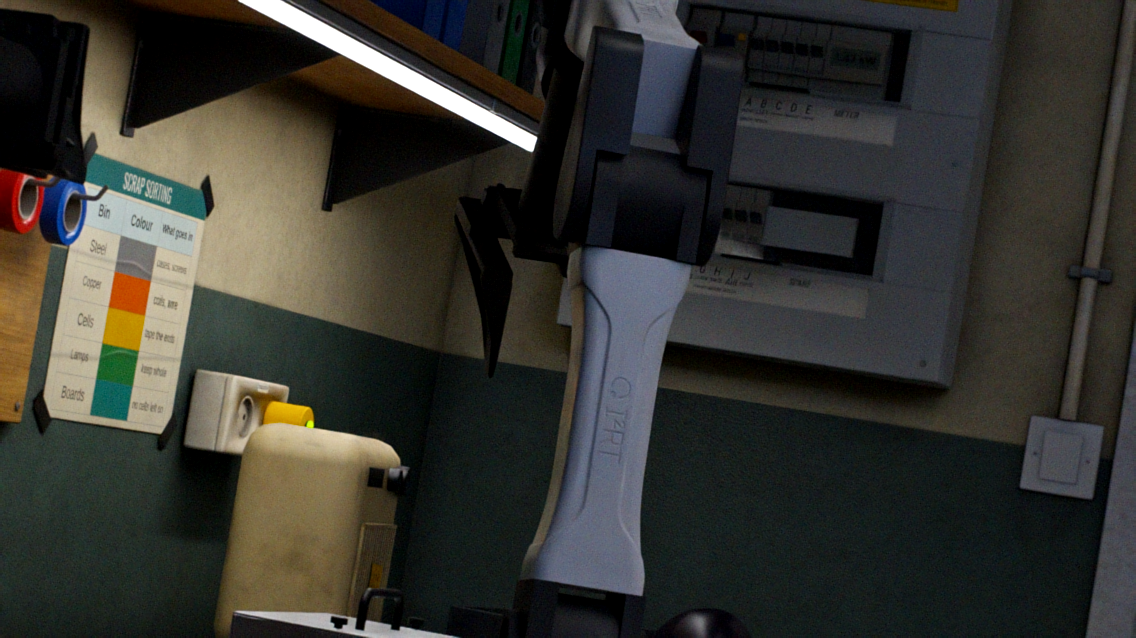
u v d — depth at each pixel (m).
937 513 3.796
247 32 2.974
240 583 2.945
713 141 1.893
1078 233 3.783
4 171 2.683
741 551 3.855
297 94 3.399
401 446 3.888
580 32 2.063
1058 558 3.753
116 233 3.009
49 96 2.130
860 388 3.835
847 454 3.832
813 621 3.824
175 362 3.186
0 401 2.801
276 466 2.947
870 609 3.807
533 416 3.940
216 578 3.377
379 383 3.779
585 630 1.853
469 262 2.197
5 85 2.090
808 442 3.846
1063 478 3.747
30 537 2.928
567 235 1.893
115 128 2.977
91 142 2.927
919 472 3.806
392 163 3.508
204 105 3.167
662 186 1.885
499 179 3.980
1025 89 3.815
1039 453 3.762
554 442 3.930
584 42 2.053
